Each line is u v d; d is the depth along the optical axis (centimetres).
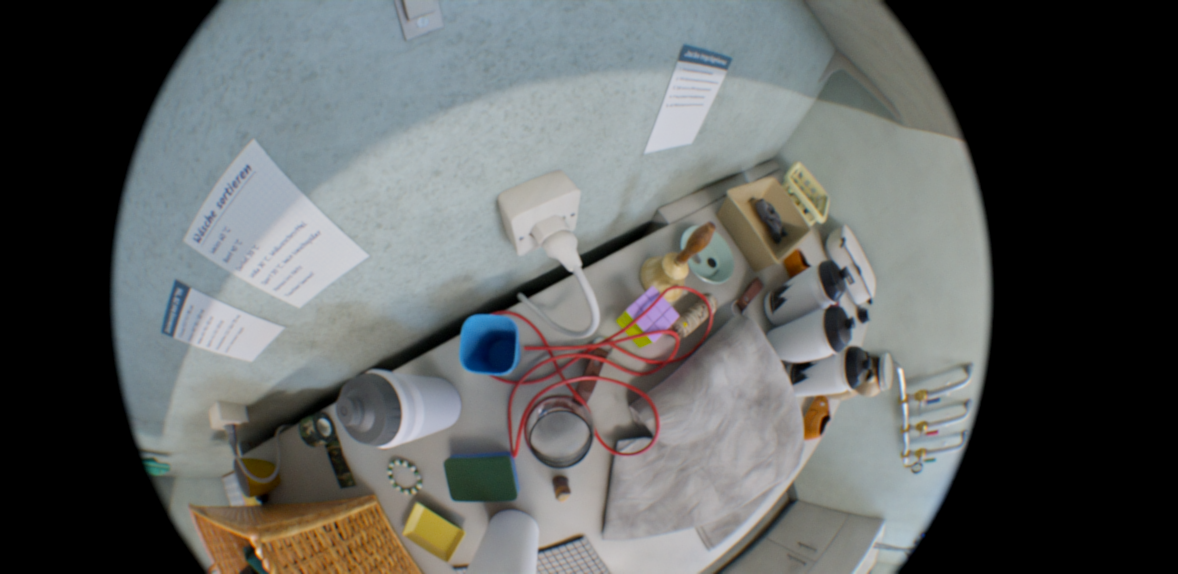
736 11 9.3
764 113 28.9
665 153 29.4
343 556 12.2
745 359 30.0
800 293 28.3
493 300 42.9
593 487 29.0
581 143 21.6
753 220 44.8
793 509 71.6
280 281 13.5
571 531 26.4
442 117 13.0
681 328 34.1
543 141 19.3
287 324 17.4
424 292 29.4
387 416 16.1
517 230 23.3
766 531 76.6
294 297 15.9
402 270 23.6
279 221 10.2
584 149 22.5
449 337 46.6
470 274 32.0
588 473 29.8
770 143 43.1
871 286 30.6
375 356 35.7
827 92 24.0
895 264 23.9
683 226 43.6
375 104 9.5
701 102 21.8
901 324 23.4
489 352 35.2
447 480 26.3
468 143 15.9
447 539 24.7
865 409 38.2
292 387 26.2
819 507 54.3
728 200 39.4
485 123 15.1
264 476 19.0
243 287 10.5
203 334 7.8
